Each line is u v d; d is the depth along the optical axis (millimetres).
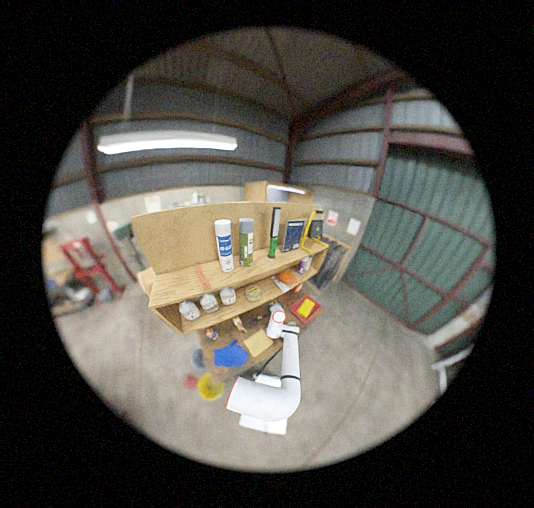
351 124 1237
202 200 1917
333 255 2483
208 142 888
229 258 464
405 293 1276
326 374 875
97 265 795
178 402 398
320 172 2343
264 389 194
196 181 1874
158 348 845
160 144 612
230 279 455
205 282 404
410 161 796
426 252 941
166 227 343
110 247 1070
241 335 735
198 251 478
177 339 1071
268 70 636
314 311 983
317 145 2106
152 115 640
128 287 1462
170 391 466
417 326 989
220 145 992
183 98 753
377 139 1030
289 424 385
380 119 783
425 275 963
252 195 2202
